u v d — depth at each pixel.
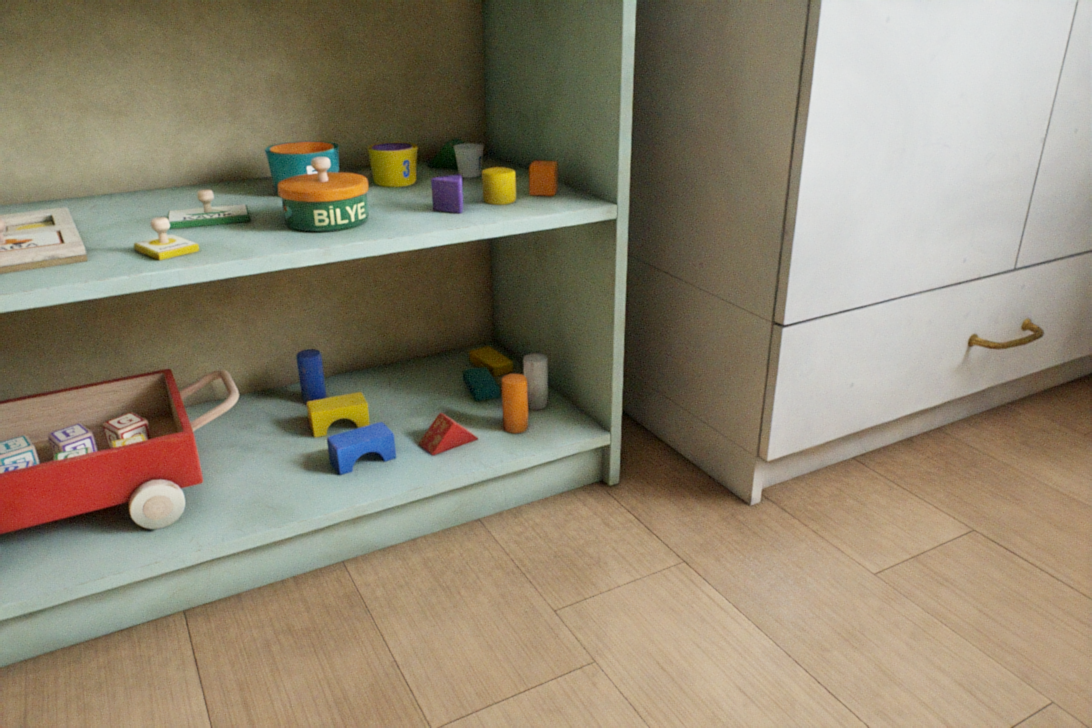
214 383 1.307
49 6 1.035
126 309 1.206
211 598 1.027
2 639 0.922
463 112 1.341
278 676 0.920
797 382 1.131
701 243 1.184
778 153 1.019
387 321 1.410
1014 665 0.932
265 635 0.977
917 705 0.881
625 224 1.096
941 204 1.140
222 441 1.200
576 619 1.000
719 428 1.238
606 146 1.073
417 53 1.272
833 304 1.108
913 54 1.013
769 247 1.067
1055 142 1.212
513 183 1.078
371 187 1.170
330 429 1.231
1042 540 1.136
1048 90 1.161
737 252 1.122
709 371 1.230
